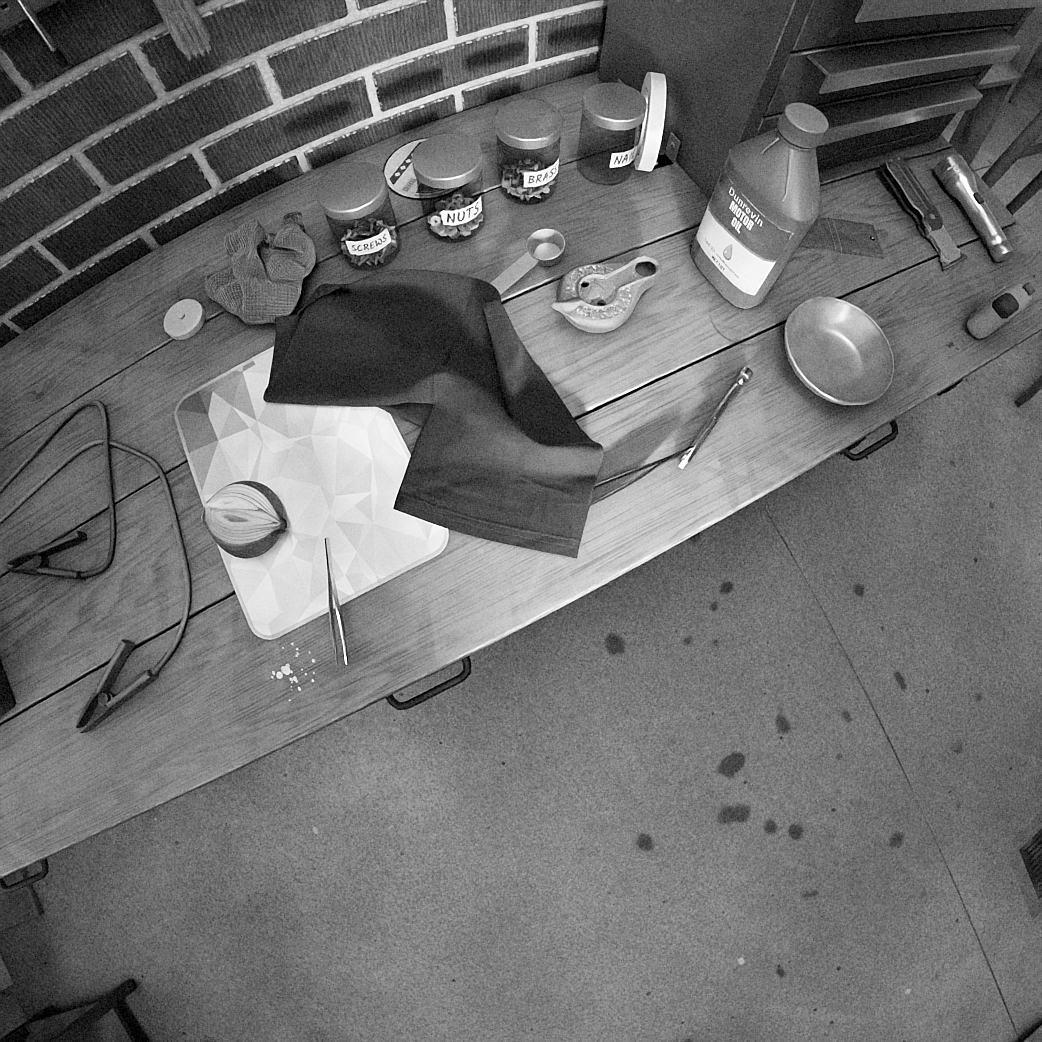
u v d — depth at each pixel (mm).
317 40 478
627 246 607
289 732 499
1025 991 1160
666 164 636
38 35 329
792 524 1448
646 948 1226
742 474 552
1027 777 1299
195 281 599
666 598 1407
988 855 1256
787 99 482
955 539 1443
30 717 494
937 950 1203
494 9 530
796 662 1374
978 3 373
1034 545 1441
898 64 433
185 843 1264
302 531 534
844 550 1435
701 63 498
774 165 421
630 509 544
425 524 536
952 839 1269
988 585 1416
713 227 534
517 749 1331
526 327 583
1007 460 1497
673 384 571
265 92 506
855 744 1330
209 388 565
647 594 1409
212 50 432
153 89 438
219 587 526
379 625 520
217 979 1188
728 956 1218
